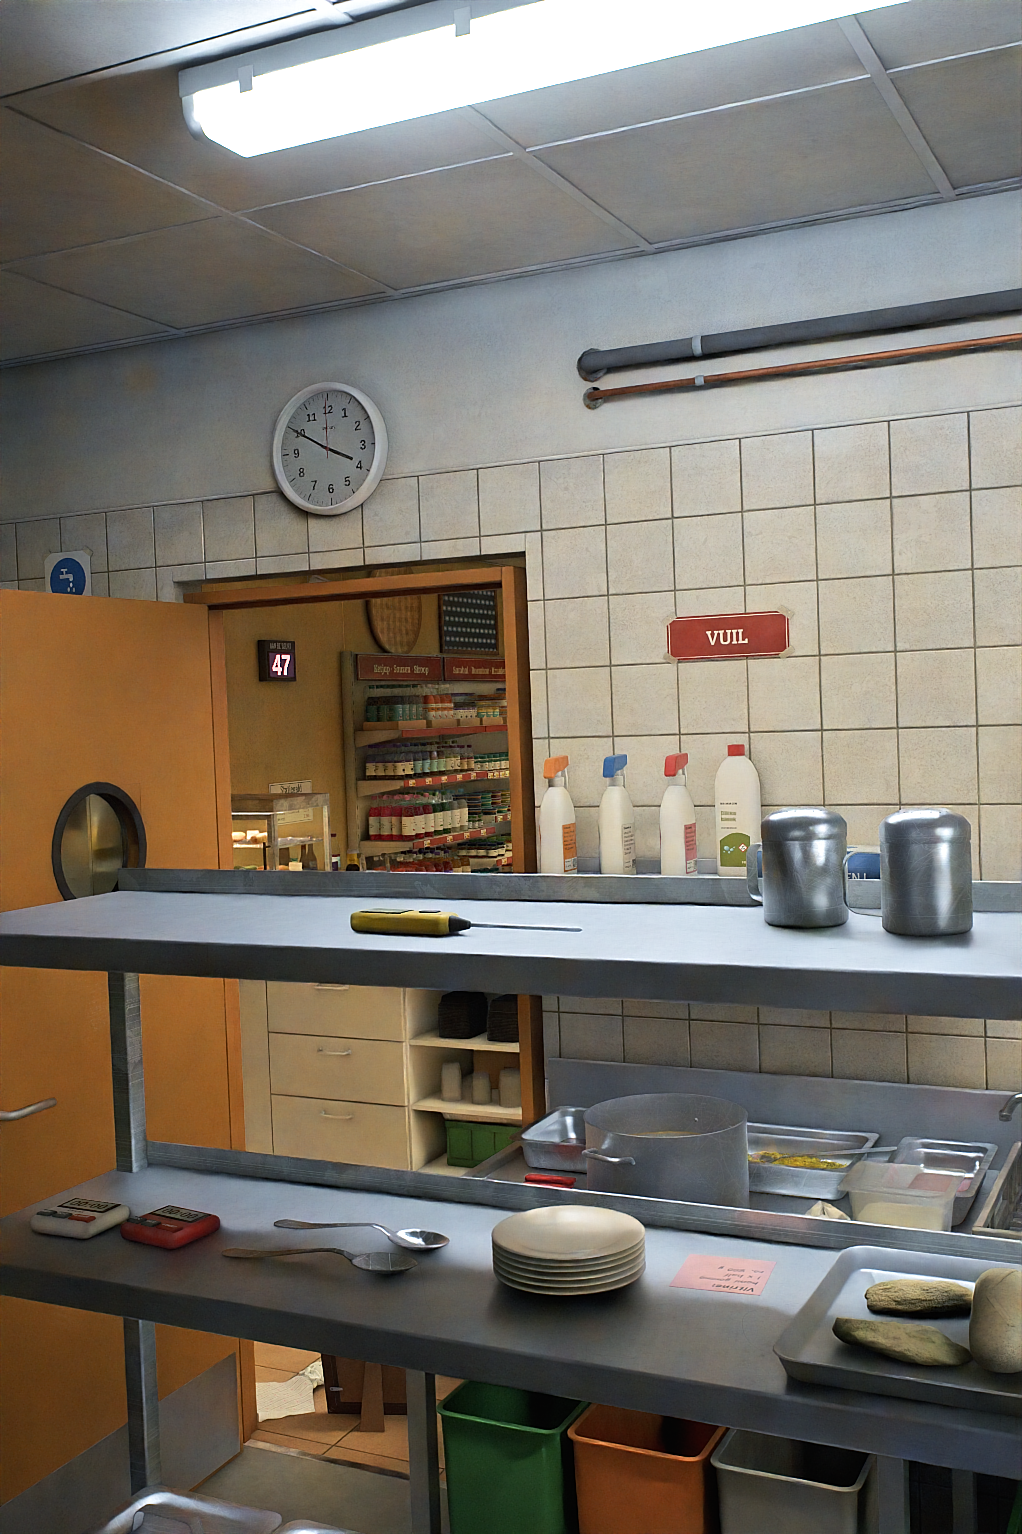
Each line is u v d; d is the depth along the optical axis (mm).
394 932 1242
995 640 2853
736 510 3062
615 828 2978
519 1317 1191
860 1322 1095
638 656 3169
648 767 3170
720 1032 3127
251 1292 1264
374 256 3080
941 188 2782
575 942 1162
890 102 2372
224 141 2188
